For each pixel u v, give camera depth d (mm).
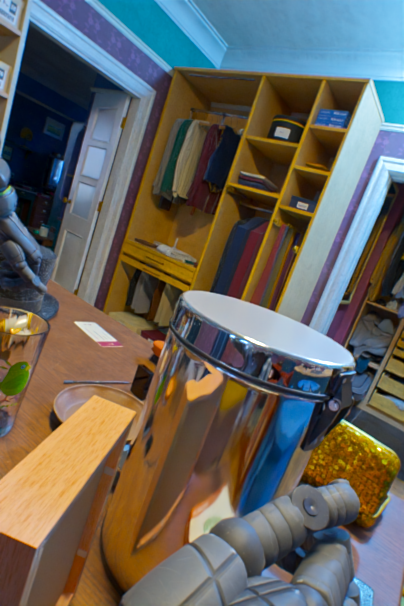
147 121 3117
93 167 3345
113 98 3186
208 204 3265
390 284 3726
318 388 276
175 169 3179
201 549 102
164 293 3303
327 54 2876
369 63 2757
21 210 7245
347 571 120
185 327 299
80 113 7477
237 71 2769
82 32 2466
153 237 3680
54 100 6989
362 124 2446
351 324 3840
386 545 515
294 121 2622
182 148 3072
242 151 2789
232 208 2984
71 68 5677
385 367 3970
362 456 499
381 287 4067
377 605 413
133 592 93
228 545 104
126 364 793
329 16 2499
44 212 7208
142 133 3127
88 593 320
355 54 2757
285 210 2628
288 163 3038
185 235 3737
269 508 119
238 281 2713
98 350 812
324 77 2406
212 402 280
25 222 7048
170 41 3021
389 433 3493
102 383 675
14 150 6784
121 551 330
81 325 919
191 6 2914
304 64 3048
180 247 3769
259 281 2730
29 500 175
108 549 347
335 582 109
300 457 299
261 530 112
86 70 5511
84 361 738
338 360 296
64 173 4900
